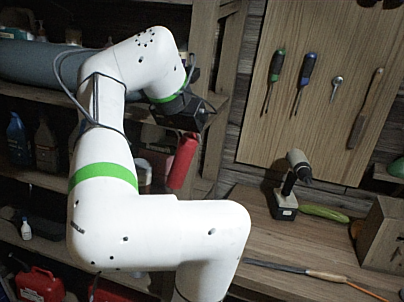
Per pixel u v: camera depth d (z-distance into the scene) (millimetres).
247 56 1443
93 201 610
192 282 687
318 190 1572
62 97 1442
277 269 1247
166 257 605
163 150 1580
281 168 1573
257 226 1441
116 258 600
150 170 1542
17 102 1999
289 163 1379
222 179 1736
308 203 1580
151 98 922
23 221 1933
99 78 815
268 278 1212
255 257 1294
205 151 1705
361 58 1275
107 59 838
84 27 1672
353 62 1290
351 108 1358
